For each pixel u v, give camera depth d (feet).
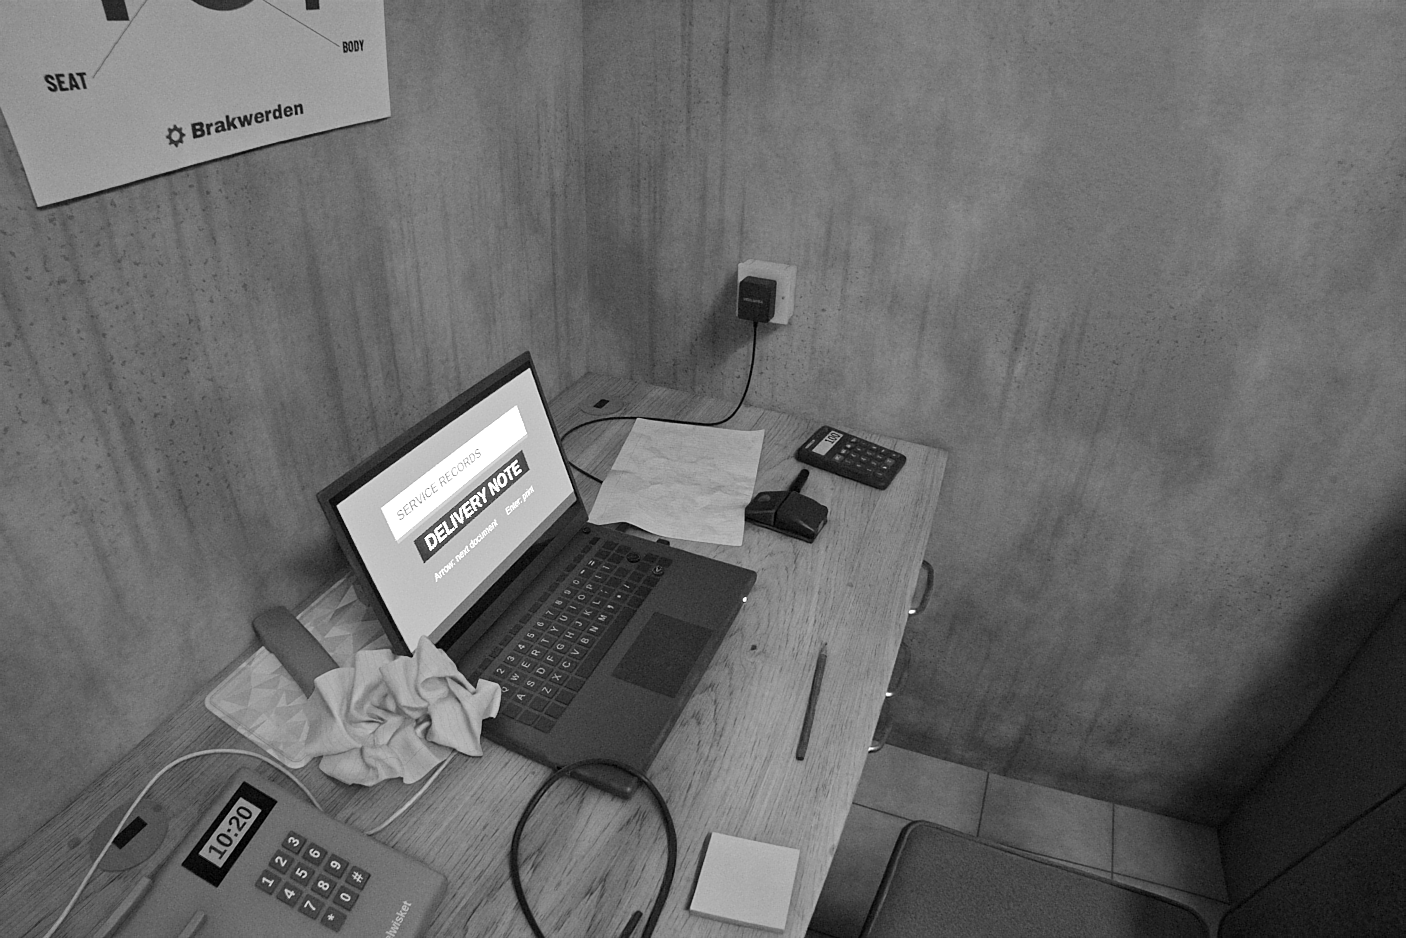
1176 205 2.767
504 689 2.318
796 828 1.967
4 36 1.319
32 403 1.583
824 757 2.183
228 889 1.501
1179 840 4.113
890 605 2.778
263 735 2.138
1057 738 4.390
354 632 2.579
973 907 2.543
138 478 1.950
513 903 1.747
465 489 2.487
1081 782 4.471
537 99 3.382
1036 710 4.361
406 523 2.249
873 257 3.528
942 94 3.011
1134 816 4.322
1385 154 2.302
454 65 2.792
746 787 2.093
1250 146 2.505
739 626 2.685
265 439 2.417
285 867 1.594
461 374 3.410
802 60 3.198
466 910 1.717
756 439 3.831
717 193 3.707
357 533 2.080
